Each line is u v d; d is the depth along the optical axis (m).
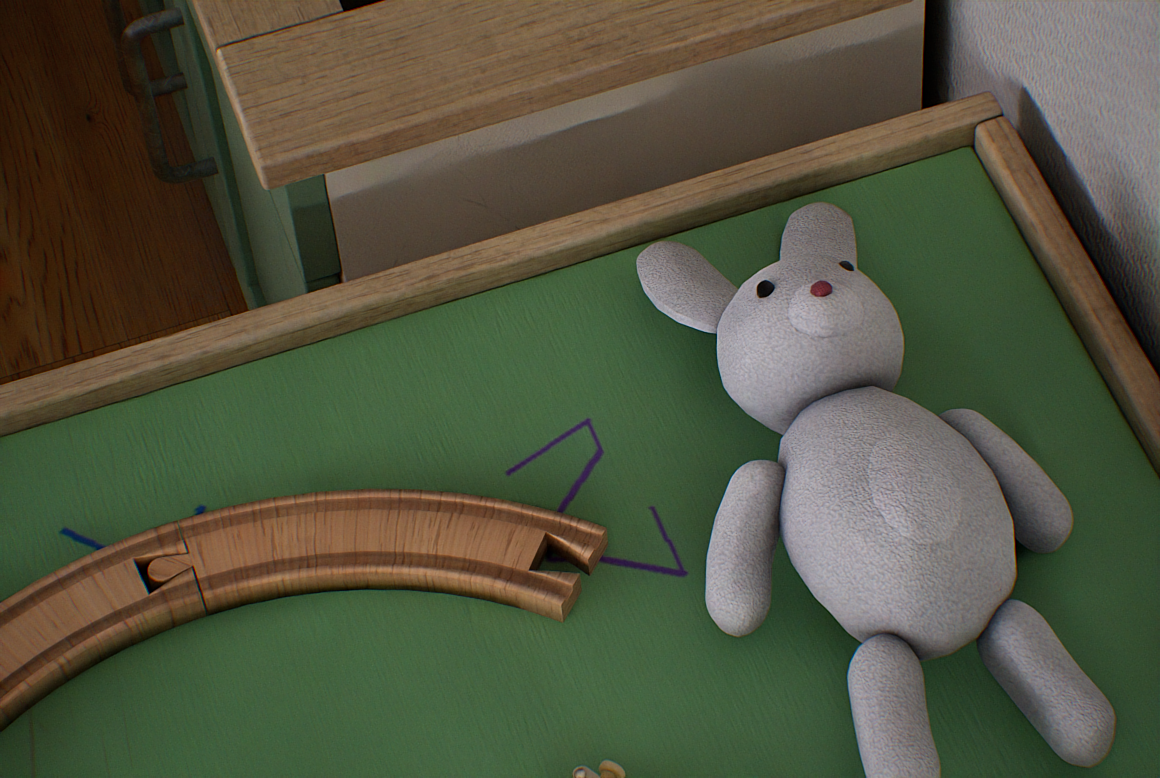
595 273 1.347
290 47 1.410
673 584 1.249
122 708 1.228
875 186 1.368
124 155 2.079
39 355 1.981
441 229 1.447
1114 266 1.339
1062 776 1.187
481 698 1.222
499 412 1.305
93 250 2.031
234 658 1.240
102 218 2.047
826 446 1.206
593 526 1.253
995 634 1.184
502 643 1.237
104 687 1.235
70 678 1.237
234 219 1.805
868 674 1.171
